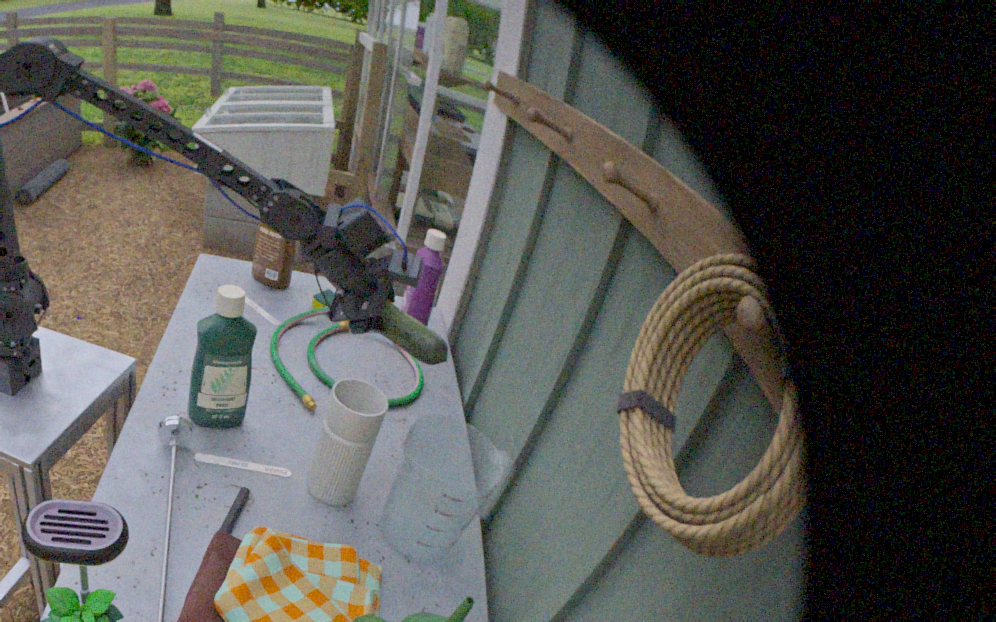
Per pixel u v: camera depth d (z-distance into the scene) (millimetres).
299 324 1213
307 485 928
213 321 870
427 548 856
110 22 3567
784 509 190
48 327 2692
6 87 615
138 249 3190
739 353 268
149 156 4072
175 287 2919
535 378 786
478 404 1051
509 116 766
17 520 1620
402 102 2101
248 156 2686
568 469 652
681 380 325
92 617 617
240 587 749
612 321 542
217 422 994
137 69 5990
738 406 302
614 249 504
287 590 779
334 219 727
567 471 654
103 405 1042
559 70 549
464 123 3015
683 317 294
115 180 3937
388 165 2471
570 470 645
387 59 2544
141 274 3002
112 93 631
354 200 725
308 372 1109
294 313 1240
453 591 807
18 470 942
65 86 626
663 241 365
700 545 265
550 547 674
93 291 2891
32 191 3591
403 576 825
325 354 1148
